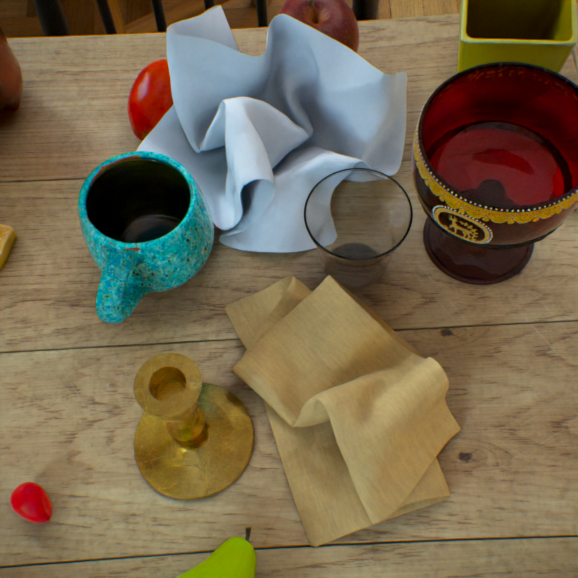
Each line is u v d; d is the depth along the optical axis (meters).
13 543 0.590
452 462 0.602
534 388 0.625
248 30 0.790
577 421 0.613
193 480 0.596
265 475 0.603
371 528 0.584
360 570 0.573
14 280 0.682
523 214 0.539
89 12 1.818
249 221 0.662
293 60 0.697
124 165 0.633
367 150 0.692
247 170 0.615
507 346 0.640
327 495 0.585
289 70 0.697
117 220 0.679
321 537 0.580
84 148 0.738
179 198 0.676
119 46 0.787
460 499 0.591
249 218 0.663
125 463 0.611
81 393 0.637
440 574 0.570
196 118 0.693
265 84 0.704
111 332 0.658
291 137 0.685
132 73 0.773
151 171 0.648
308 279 0.673
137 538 0.588
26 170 0.729
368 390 0.584
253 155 0.619
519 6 0.726
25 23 1.808
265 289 0.667
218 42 0.694
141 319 0.662
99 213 0.658
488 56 0.671
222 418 0.612
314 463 0.604
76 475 0.609
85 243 0.628
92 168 0.728
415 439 0.585
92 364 0.647
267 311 0.660
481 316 0.652
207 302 0.667
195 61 0.665
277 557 0.578
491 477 0.597
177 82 0.675
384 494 0.564
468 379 0.630
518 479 0.596
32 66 0.779
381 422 0.562
